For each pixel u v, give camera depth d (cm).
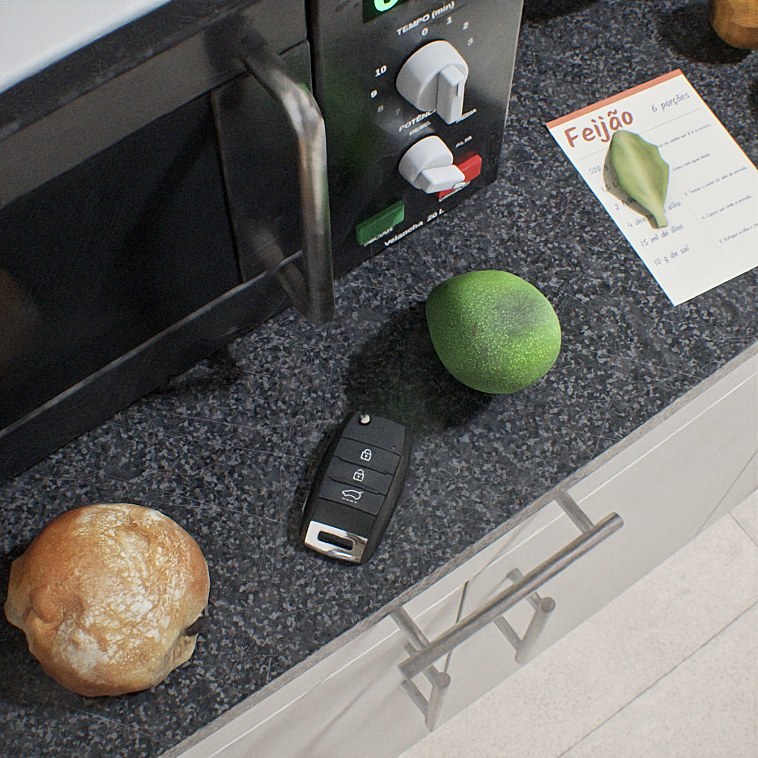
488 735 149.6
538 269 73.8
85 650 58.5
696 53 81.4
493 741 149.3
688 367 71.1
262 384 70.5
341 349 71.4
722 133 78.3
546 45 81.4
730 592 157.5
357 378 70.6
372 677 90.5
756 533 161.0
